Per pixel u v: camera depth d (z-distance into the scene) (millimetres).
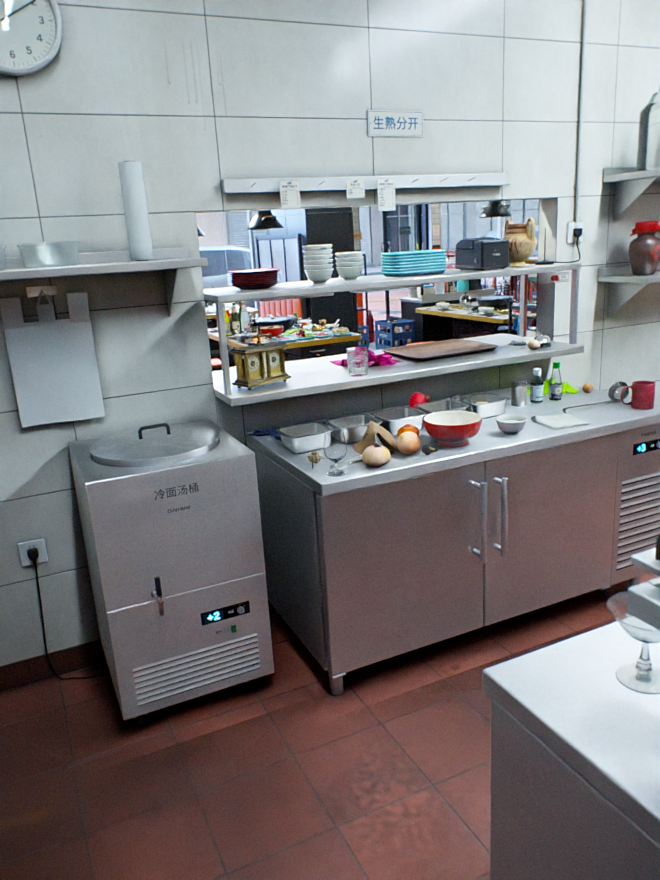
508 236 2962
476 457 2282
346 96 2550
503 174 2871
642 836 880
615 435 2558
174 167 2356
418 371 2716
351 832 1840
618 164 3149
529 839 1111
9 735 2288
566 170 3036
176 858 1793
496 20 2733
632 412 2634
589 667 1141
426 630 2389
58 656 2576
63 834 1887
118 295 2374
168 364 2499
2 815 1964
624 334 3404
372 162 2650
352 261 2700
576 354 3303
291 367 2933
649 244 3062
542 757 1042
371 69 2566
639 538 2750
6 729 2318
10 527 2399
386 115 2625
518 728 1086
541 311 3262
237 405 2435
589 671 1131
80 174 2241
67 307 2315
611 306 3302
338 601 2206
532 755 1064
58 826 1914
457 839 1801
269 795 1977
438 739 2157
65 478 2439
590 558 2654
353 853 1779
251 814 1916
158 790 2020
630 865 909
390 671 2504
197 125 2356
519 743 1090
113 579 2065
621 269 3263
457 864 1730
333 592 2190
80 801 1996
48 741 2249
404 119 2659
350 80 2542
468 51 2713
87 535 2269
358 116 2586
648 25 3043
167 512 2087
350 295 8353
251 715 2315
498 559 2455
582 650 1188
